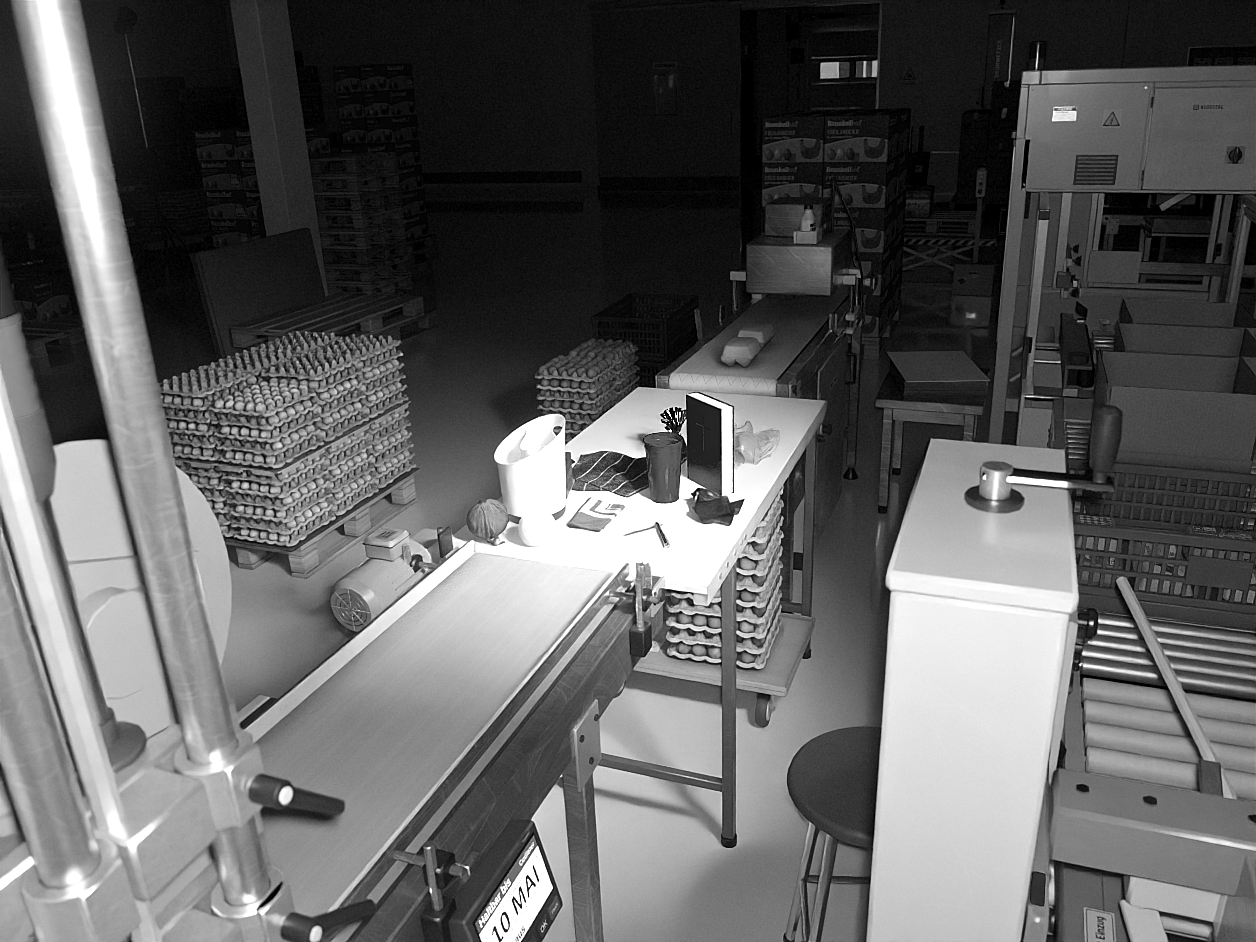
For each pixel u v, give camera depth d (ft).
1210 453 7.411
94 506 2.654
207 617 2.187
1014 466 3.203
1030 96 13.166
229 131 30.065
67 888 1.904
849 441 14.915
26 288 25.945
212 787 2.243
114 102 57.510
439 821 4.225
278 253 24.436
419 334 25.036
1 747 1.788
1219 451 7.382
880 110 22.162
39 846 1.870
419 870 3.973
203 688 2.196
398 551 6.228
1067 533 2.729
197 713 2.209
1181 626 6.610
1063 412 11.371
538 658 5.409
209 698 2.213
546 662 5.146
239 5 23.409
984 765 2.674
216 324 22.613
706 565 6.508
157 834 2.083
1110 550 7.264
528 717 4.965
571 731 5.115
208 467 12.386
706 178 53.650
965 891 2.840
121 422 1.958
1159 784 5.170
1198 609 6.540
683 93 52.483
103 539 2.692
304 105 52.210
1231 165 12.559
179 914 2.395
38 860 1.885
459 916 3.868
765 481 7.814
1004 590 2.468
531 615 5.852
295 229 25.332
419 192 37.979
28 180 52.000
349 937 3.665
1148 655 6.299
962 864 2.811
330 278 27.164
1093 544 6.658
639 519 7.232
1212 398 7.257
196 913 2.392
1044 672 2.517
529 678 5.019
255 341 22.930
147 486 2.012
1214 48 43.511
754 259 12.216
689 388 10.355
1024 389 11.589
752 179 59.948
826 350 11.767
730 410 7.379
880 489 13.752
